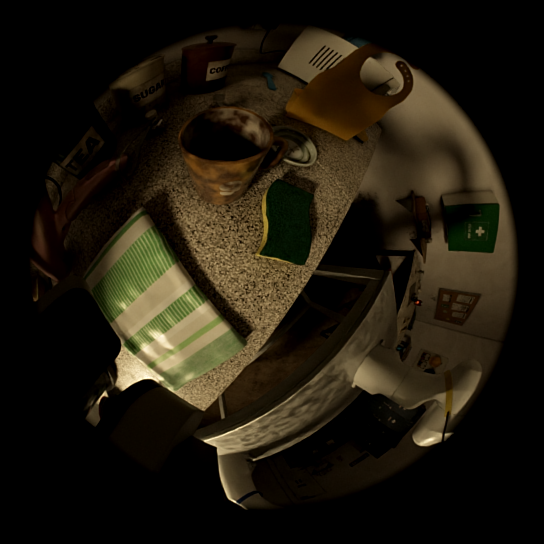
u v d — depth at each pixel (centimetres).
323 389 23.5
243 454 16.9
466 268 44.3
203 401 16.2
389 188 76.5
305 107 15.5
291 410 20.7
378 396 127.1
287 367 130.7
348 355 24.9
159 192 13.0
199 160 7.0
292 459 106.1
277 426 20.0
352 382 29.0
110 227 10.1
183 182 14.2
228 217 17.0
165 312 13.5
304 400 21.6
